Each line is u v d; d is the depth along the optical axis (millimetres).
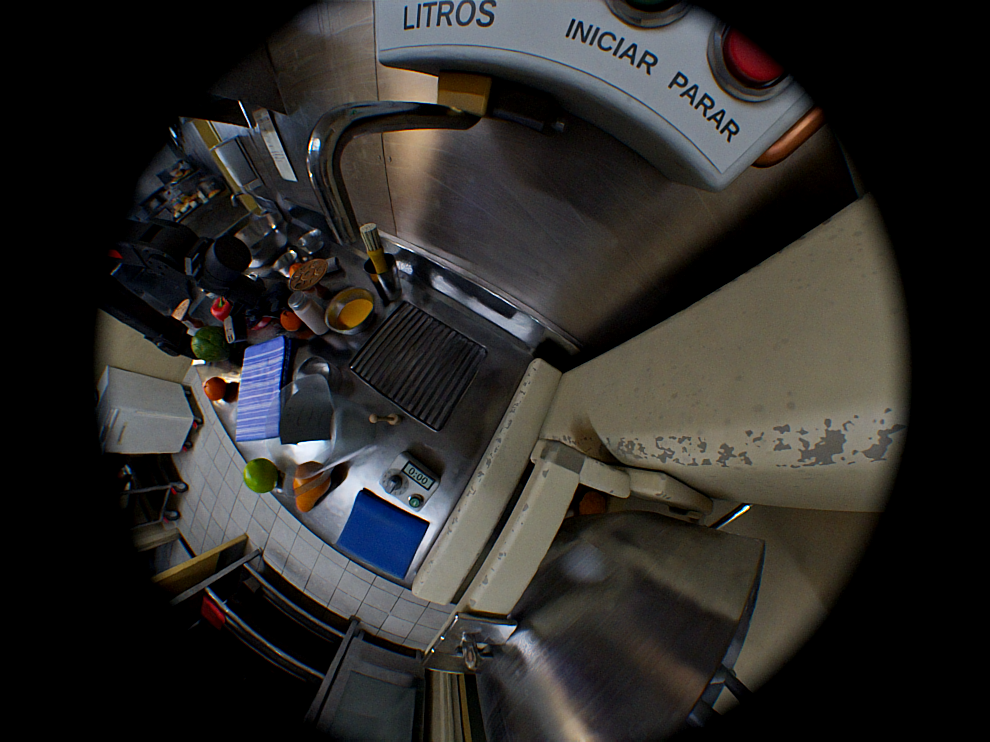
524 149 114
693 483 102
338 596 423
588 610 51
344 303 299
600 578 70
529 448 294
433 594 159
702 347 96
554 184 138
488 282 326
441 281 351
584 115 56
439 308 387
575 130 81
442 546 201
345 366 286
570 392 288
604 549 94
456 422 322
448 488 277
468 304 381
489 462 270
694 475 84
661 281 164
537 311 333
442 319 380
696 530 72
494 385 366
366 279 355
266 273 256
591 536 116
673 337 132
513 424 301
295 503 166
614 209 132
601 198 129
